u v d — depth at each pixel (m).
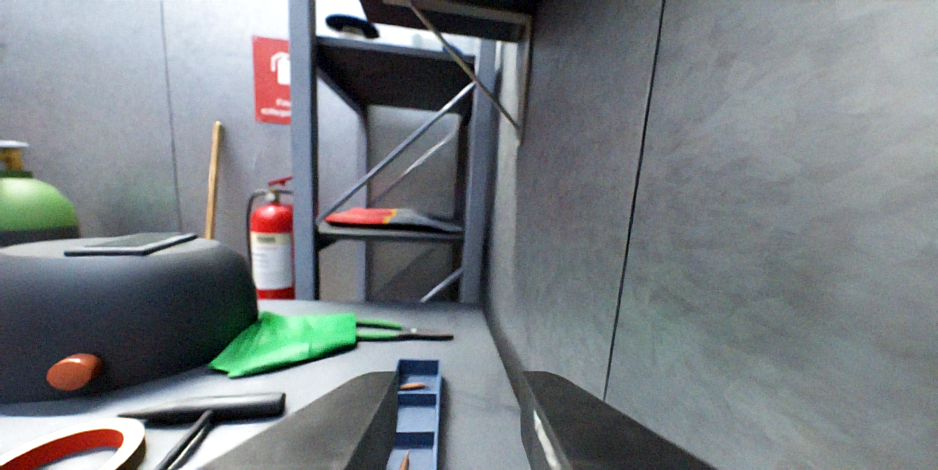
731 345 0.131
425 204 1.236
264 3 1.049
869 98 0.093
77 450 0.264
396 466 0.266
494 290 0.612
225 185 1.125
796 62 0.112
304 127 0.599
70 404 0.315
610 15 0.237
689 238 0.155
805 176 0.108
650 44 0.191
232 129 1.098
